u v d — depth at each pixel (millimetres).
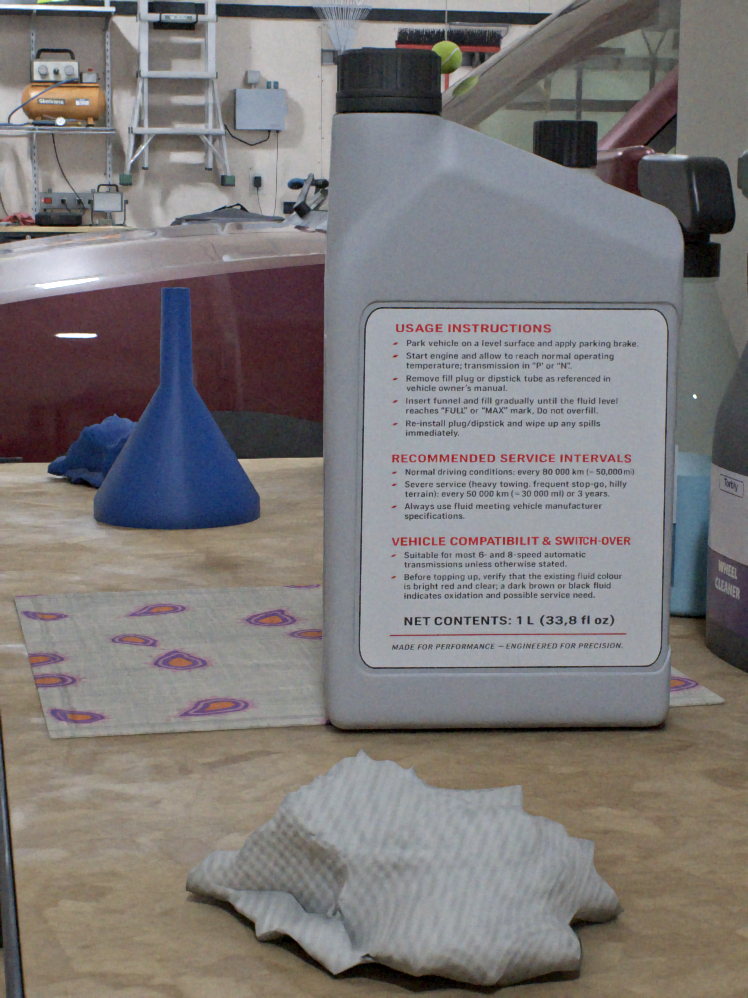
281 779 715
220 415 2774
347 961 532
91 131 11024
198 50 11077
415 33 11201
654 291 753
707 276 1006
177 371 1283
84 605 1013
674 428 765
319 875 562
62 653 906
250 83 11154
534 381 756
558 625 771
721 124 1288
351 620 765
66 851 635
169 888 601
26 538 1216
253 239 3130
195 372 2768
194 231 3374
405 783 570
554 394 757
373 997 521
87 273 2903
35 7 10445
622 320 755
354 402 752
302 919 554
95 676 863
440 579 766
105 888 601
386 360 751
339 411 753
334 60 11221
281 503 1364
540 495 763
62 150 11007
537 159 752
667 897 597
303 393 2796
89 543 1200
